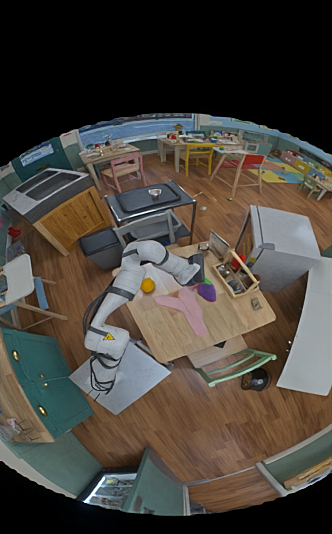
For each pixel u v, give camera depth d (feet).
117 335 1.773
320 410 5.498
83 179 4.219
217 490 4.635
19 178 6.185
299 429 5.356
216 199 7.514
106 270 6.736
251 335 6.201
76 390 5.349
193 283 2.497
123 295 1.815
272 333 6.205
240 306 3.902
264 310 3.881
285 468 3.793
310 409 5.539
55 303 6.494
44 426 2.926
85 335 1.889
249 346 6.125
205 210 7.337
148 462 4.221
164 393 5.826
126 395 3.649
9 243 7.023
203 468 5.080
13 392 3.015
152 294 3.969
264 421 5.524
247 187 7.798
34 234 7.270
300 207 7.555
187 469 5.079
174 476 4.774
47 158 5.686
